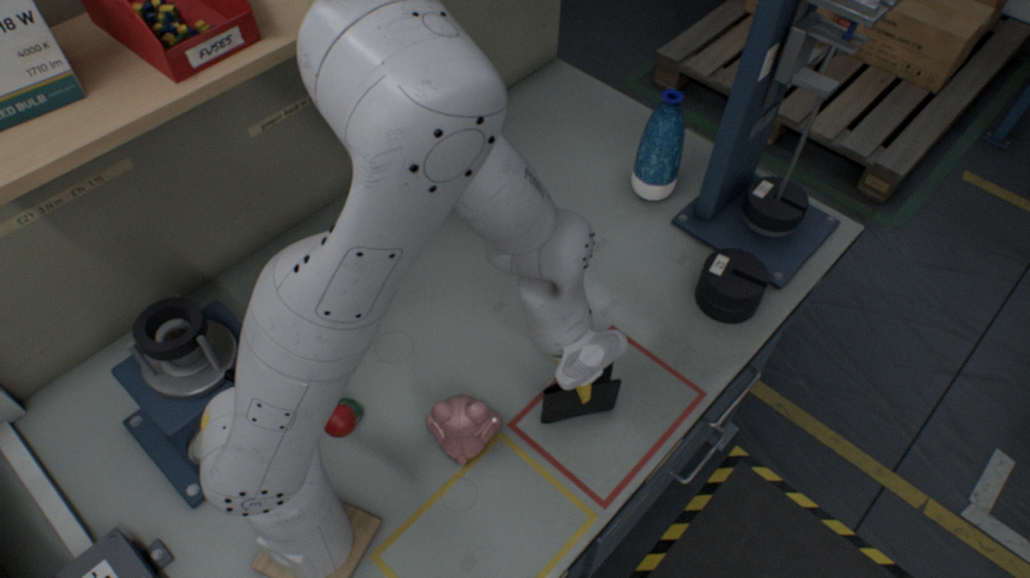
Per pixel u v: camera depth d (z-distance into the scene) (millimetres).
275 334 480
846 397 1963
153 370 877
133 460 975
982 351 2061
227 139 1036
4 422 990
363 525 914
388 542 912
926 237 2329
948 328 2109
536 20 1425
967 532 1738
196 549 904
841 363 2030
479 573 890
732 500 1775
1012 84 2833
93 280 1002
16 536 911
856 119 2691
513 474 970
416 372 1066
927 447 1875
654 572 1666
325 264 426
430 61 345
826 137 2416
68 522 906
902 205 2415
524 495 952
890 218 2378
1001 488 1809
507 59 1426
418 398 1039
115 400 1031
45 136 673
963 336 2092
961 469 1839
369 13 360
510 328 1117
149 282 1076
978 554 1707
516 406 1033
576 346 793
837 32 955
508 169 520
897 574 1672
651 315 1136
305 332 471
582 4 3150
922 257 2276
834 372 2011
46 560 893
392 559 899
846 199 2430
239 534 916
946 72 2497
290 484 634
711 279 1095
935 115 2492
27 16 630
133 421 990
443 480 964
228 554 900
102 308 1040
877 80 2610
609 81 2814
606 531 1152
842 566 1681
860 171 2517
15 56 643
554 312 738
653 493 1348
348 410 849
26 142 667
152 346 826
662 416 1027
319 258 428
